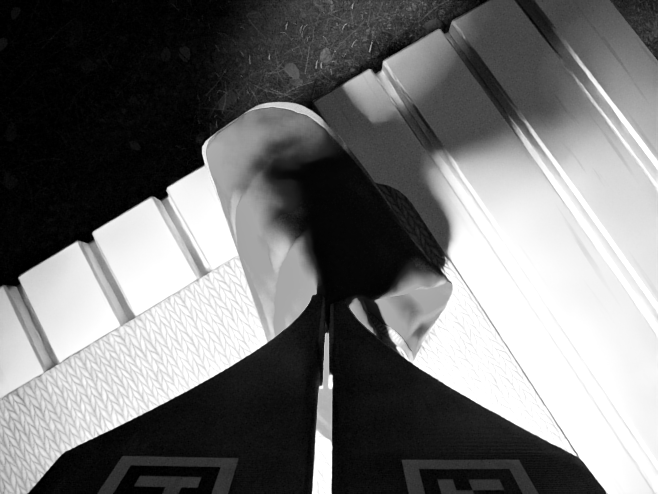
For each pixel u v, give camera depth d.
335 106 0.297
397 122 0.294
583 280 0.275
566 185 0.288
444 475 0.069
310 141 0.211
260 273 0.204
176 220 0.301
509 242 0.280
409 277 0.183
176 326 0.275
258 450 0.075
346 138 0.293
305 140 0.210
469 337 0.269
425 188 0.287
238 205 0.211
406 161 0.290
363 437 0.079
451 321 0.270
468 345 0.268
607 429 0.262
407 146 0.291
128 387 0.270
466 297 0.272
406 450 0.076
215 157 0.224
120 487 0.066
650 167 0.290
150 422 0.083
